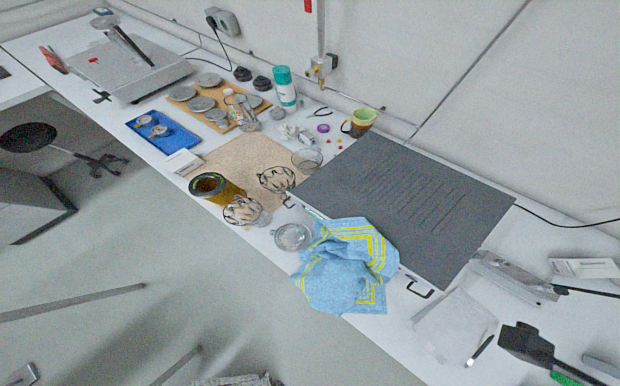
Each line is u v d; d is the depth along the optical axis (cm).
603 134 38.7
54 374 114.2
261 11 62.1
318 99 83.0
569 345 45.3
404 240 42.9
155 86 84.7
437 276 39.5
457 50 41.1
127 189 167.9
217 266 137.8
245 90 86.1
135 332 122.1
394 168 51.0
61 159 174.9
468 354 42.4
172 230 150.5
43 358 117.8
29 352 119.3
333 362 112.6
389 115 63.5
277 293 129.1
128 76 79.5
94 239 149.3
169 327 122.7
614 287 50.1
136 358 116.3
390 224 44.5
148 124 78.1
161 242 146.6
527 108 42.4
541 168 51.7
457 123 54.9
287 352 115.3
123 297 131.0
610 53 30.2
